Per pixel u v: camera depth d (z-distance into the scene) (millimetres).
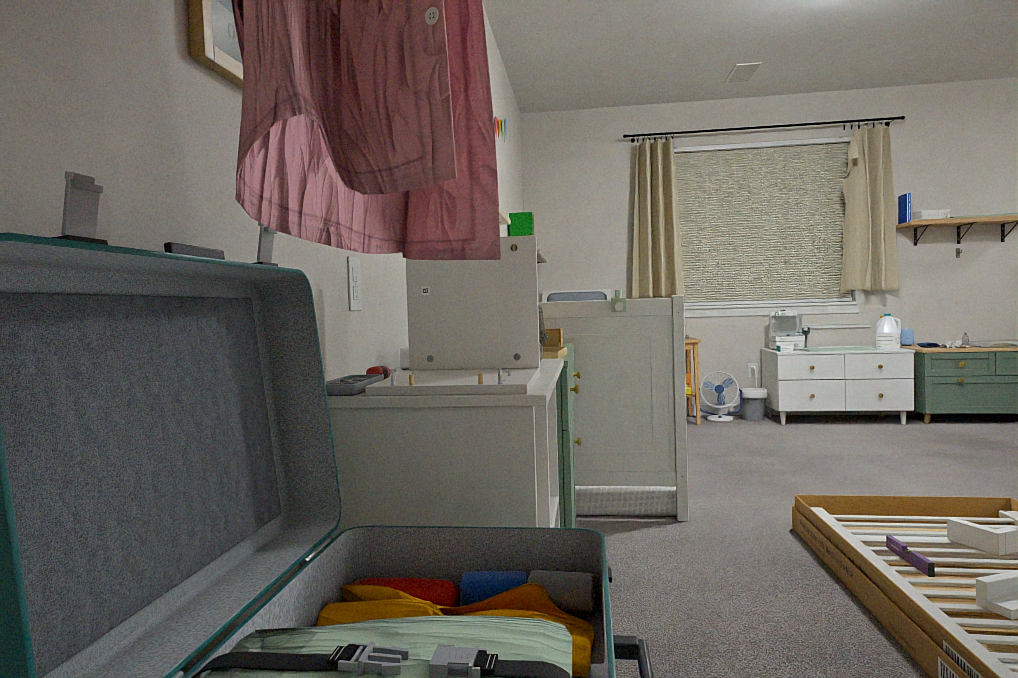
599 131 5426
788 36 4093
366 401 1125
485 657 569
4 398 554
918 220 4921
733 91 5115
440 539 978
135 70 775
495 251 710
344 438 1138
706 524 2760
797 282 5328
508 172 4515
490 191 706
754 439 4421
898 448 4058
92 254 583
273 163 561
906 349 4801
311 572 857
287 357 997
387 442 1129
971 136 5088
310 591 853
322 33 552
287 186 575
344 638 627
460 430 1113
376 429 1131
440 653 570
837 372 4806
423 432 1121
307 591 844
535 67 4467
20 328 577
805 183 5300
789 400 4854
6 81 604
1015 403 4701
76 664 599
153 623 697
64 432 609
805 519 2520
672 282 5305
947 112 5103
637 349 2814
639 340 2812
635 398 2823
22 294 584
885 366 4765
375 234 701
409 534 984
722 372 5170
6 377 558
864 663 1694
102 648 630
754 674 1652
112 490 657
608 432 2842
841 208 5261
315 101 521
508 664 567
